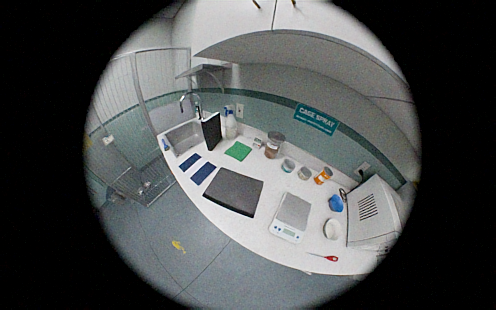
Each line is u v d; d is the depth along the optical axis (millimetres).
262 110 535
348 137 311
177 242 507
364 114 201
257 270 449
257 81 434
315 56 129
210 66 336
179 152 725
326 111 329
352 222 202
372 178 205
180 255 398
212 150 555
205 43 143
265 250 201
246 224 275
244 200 343
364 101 174
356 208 230
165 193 921
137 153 842
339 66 111
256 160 540
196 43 149
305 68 256
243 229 259
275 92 424
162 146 507
